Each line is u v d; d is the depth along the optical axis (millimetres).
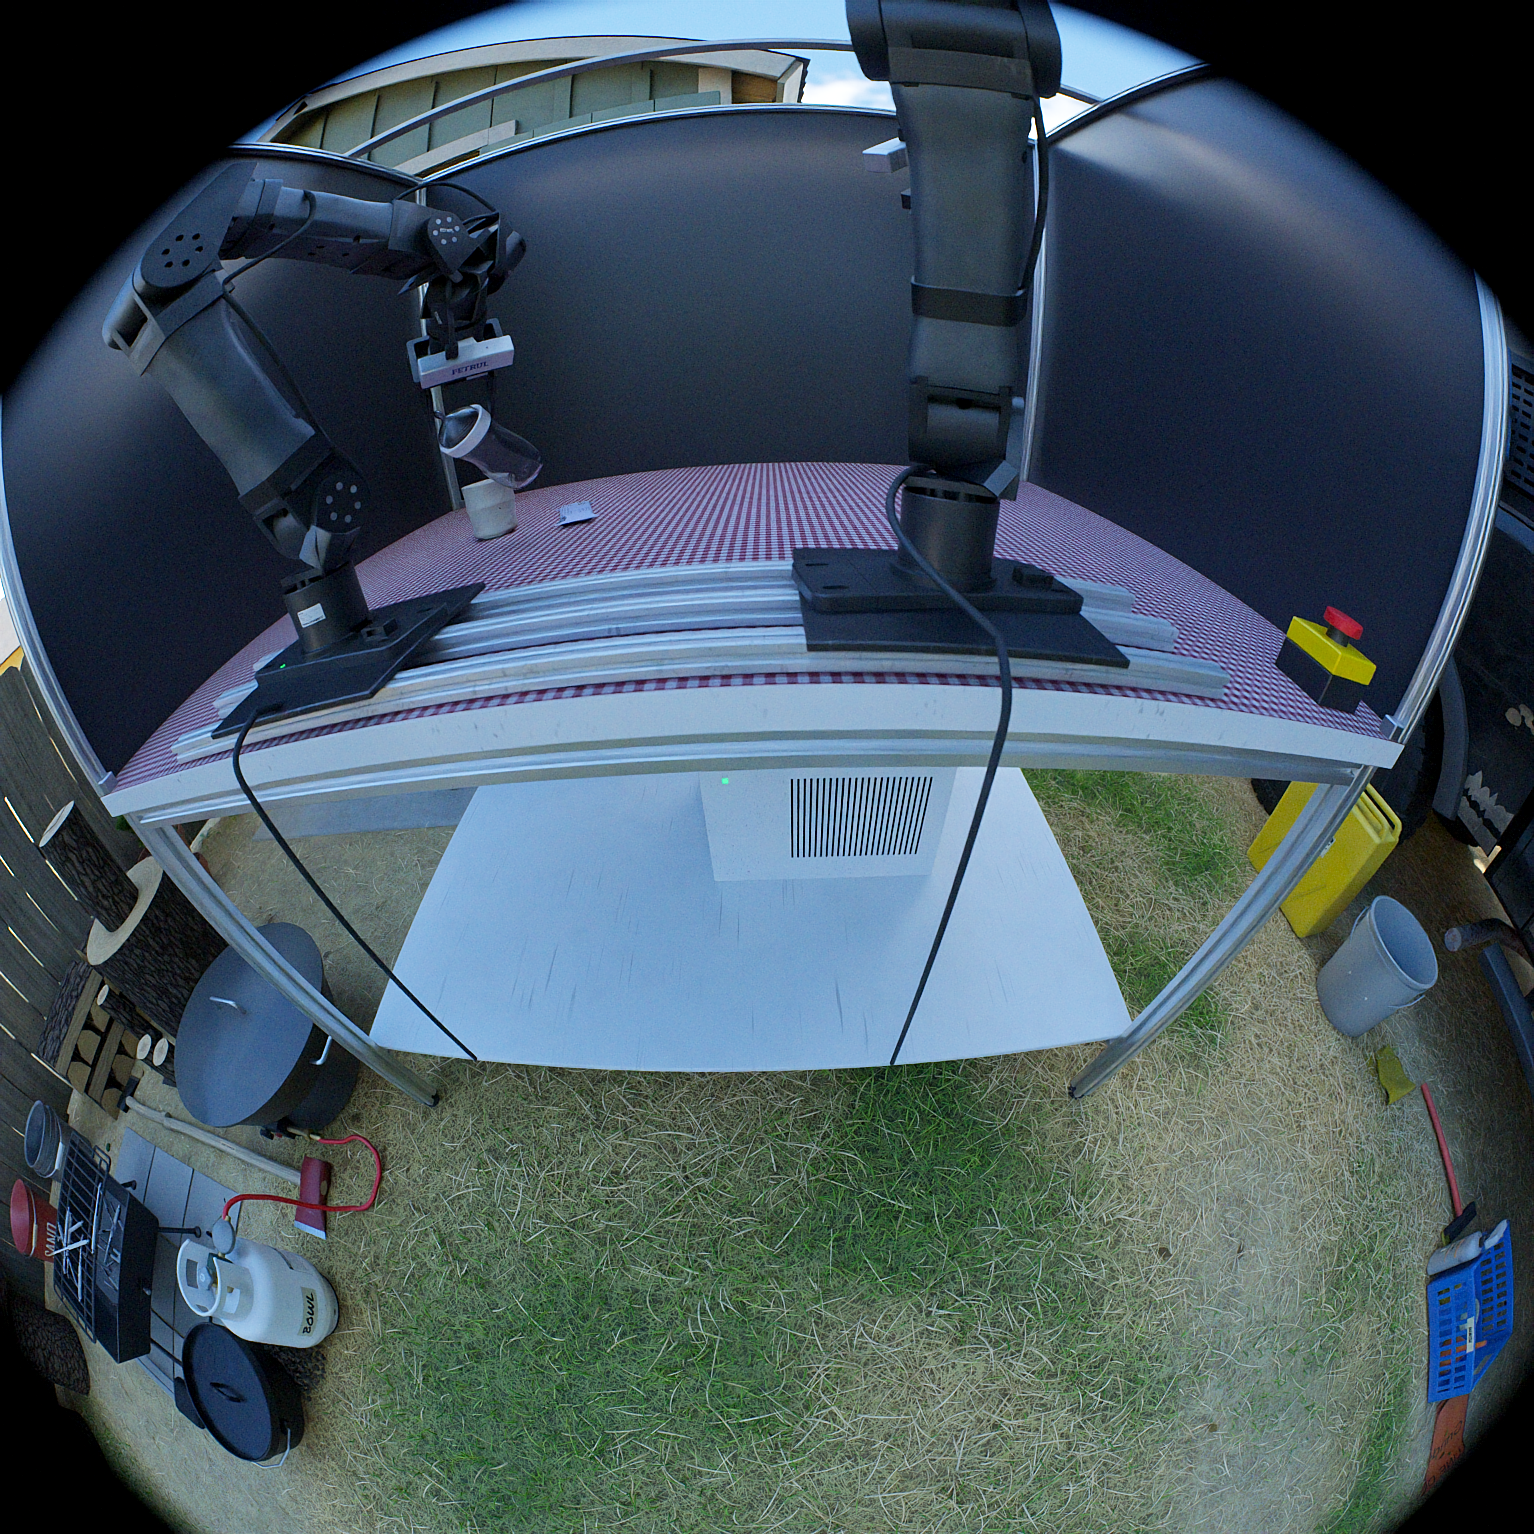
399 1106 914
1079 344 634
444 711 288
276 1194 719
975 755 336
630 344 785
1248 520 441
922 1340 656
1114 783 1595
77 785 811
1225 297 276
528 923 968
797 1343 664
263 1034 713
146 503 242
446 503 965
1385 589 273
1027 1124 908
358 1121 877
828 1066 786
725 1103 959
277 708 267
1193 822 1453
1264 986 1045
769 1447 519
